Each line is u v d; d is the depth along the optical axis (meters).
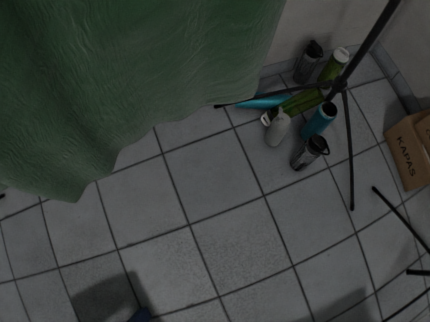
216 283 0.977
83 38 0.299
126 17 0.287
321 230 1.023
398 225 1.015
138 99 0.489
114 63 0.366
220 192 1.068
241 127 1.137
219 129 1.135
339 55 0.952
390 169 1.083
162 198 1.064
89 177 0.582
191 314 0.944
